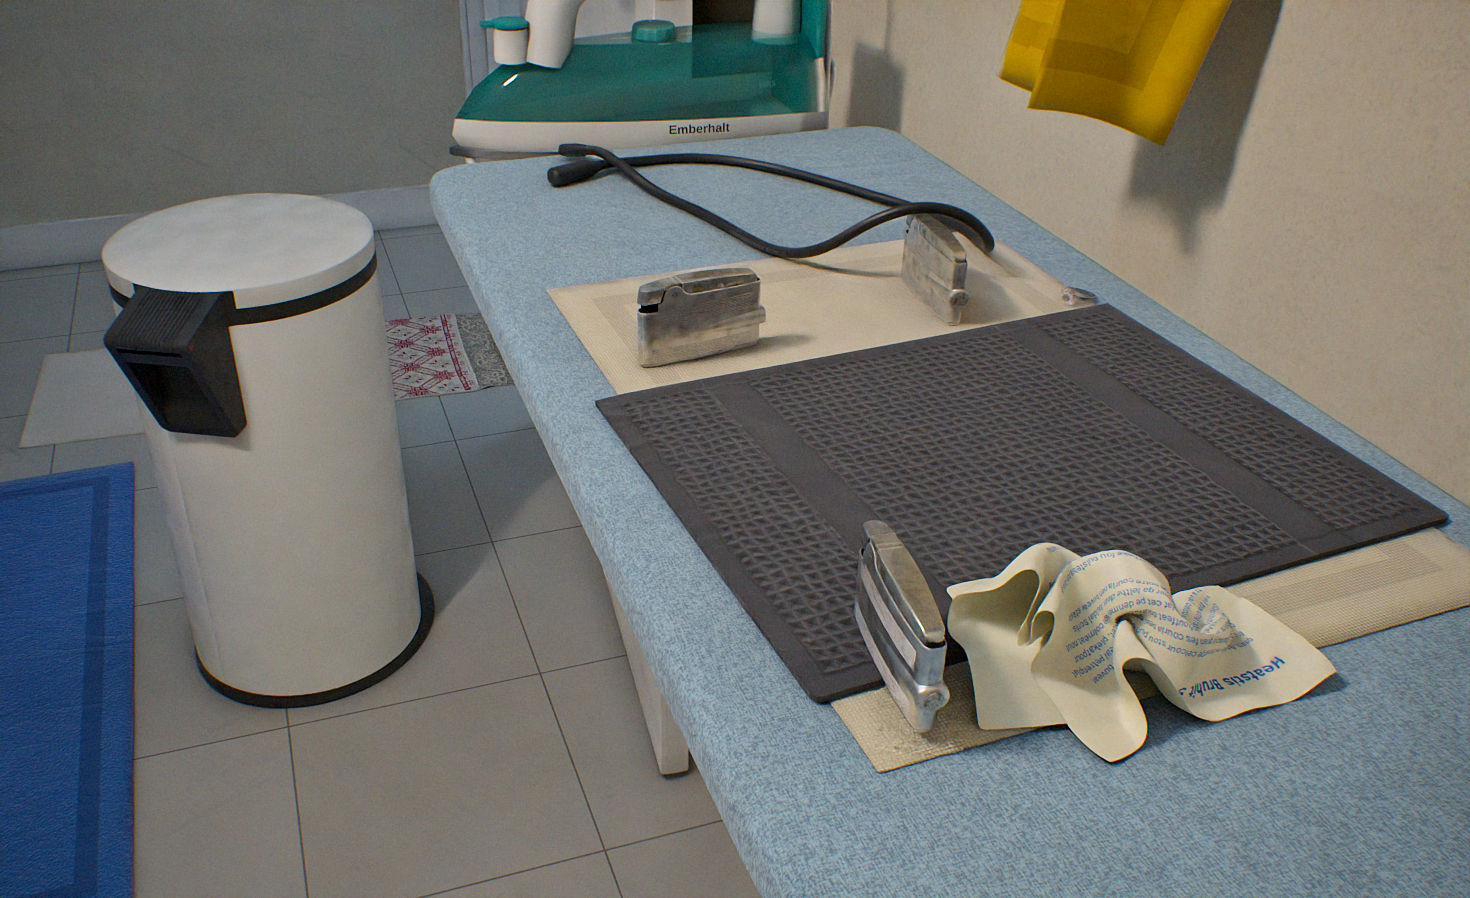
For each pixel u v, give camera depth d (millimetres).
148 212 2977
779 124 1004
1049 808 409
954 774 421
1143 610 449
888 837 398
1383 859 393
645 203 859
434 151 3132
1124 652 433
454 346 2640
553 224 825
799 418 610
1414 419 633
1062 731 439
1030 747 432
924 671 417
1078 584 470
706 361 665
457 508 2141
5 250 2910
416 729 1699
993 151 953
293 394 1517
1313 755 431
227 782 1615
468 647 1841
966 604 469
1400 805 412
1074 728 435
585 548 2050
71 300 2805
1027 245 806
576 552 2041
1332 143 653
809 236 814
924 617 417
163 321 1396
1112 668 457
